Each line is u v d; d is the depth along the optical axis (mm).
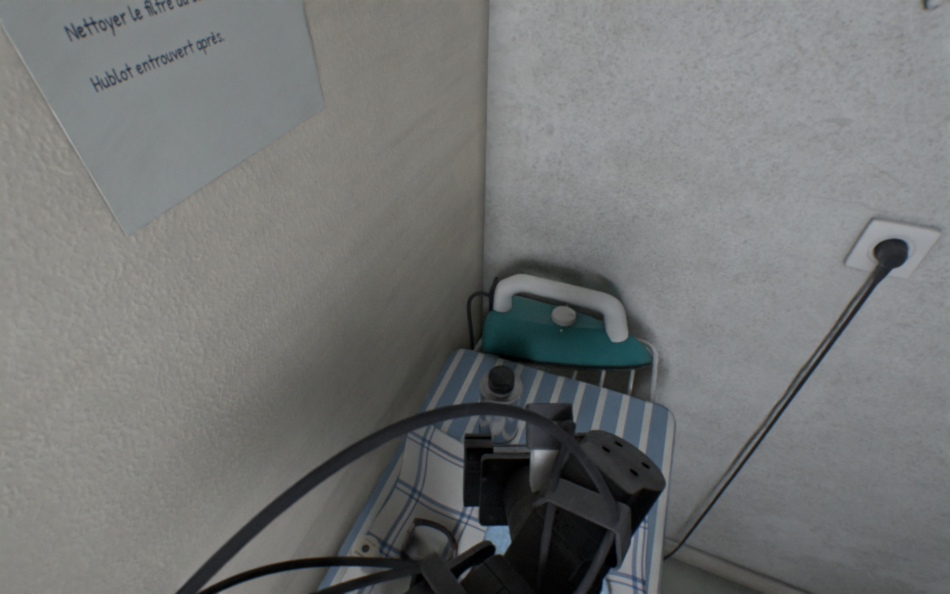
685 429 1112
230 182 373
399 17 522
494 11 728
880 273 711
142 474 368
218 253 380
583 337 829
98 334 309
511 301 859
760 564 1317
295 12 387
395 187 608
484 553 318
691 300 900
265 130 390
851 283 769
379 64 510
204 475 429
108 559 359
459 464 706
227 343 413
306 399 547
